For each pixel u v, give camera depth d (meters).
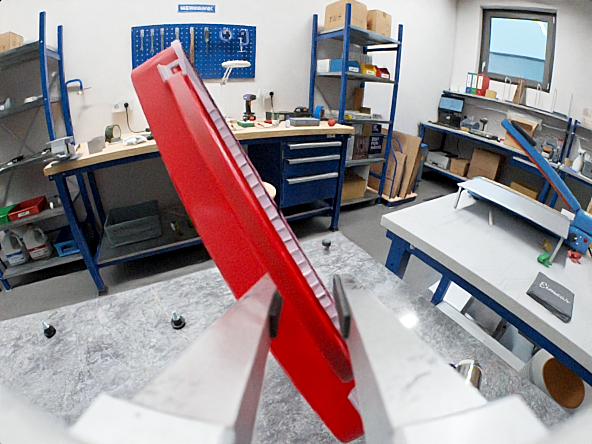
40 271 1.388
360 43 2.209
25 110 1.054
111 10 1.107
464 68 2.968
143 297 0.447
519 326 0.343
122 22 1.200
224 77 1.637
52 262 1.317
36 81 1.031
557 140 1.969
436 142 3.699
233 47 1.705
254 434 0.253
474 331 0.844
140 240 1.539
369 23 1.811
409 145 2.518
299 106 2.076
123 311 0.407
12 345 0.262
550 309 0.297
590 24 1.119
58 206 1.285
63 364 0.275
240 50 1.744
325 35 1.828
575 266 0.402
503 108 2.661
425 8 2.386
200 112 0.076
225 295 0.477
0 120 0.958
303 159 1.662
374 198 2.624
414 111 3.111
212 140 0.074
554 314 0.287
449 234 0.528
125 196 1.810
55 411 0.203
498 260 0.437
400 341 0.051
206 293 0.478
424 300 0.476
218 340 0.052
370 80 2.197
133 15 1.215
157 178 1.902
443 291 1.009
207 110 0.111
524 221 0.616
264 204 0.107
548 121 2.139
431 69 2.927
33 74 0.993
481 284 0.393
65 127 1.315
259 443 0.242
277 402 0.297
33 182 1.305
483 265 0.423
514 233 0.544
